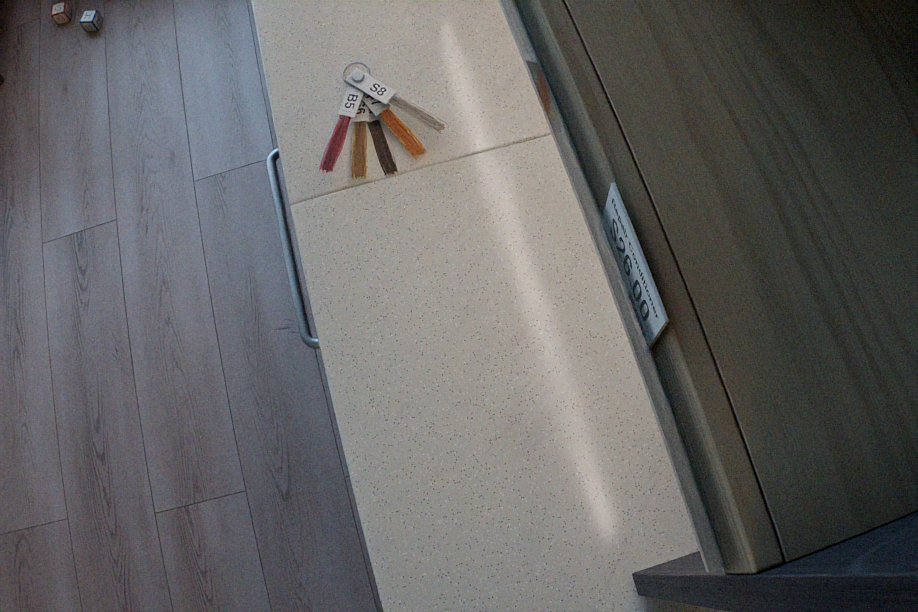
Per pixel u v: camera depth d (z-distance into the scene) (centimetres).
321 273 65.6
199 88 177.7
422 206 67.2
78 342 157.4
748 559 28.1
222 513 143.7
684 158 33.8
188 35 183.7
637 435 59.5
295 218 67.6
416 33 73.7
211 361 154.2
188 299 159.2
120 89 179.5
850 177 33.1
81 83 181.3
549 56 38.2
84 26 184.9
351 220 67.2
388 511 58.6
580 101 35.2
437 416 60.9
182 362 154.5
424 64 72.4
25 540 143.4
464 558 57.1
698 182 33.4
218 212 165.8
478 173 68.0
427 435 60.5
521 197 67.0
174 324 157.5
